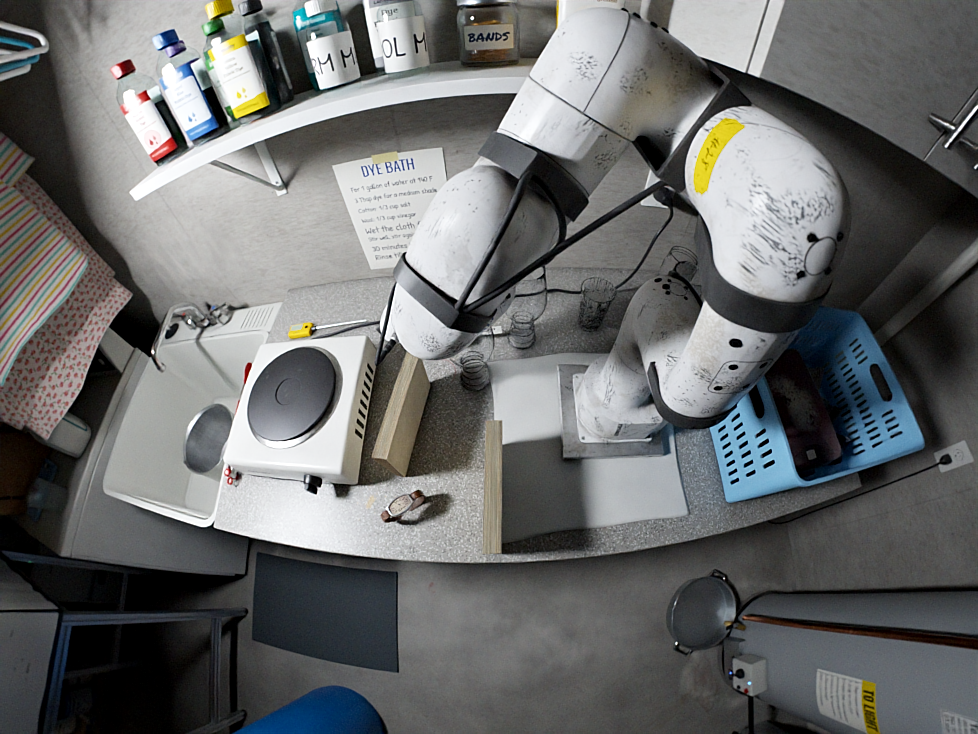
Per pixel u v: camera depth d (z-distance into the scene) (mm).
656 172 156
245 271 698
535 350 629
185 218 521
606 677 922
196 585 1076
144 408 701
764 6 109
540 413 561
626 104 129
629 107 131
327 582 1148
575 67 120
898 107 116
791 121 358
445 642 1039
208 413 824
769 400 349
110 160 334
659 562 1155
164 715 657
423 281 205
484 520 376
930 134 118
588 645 1005
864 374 420
